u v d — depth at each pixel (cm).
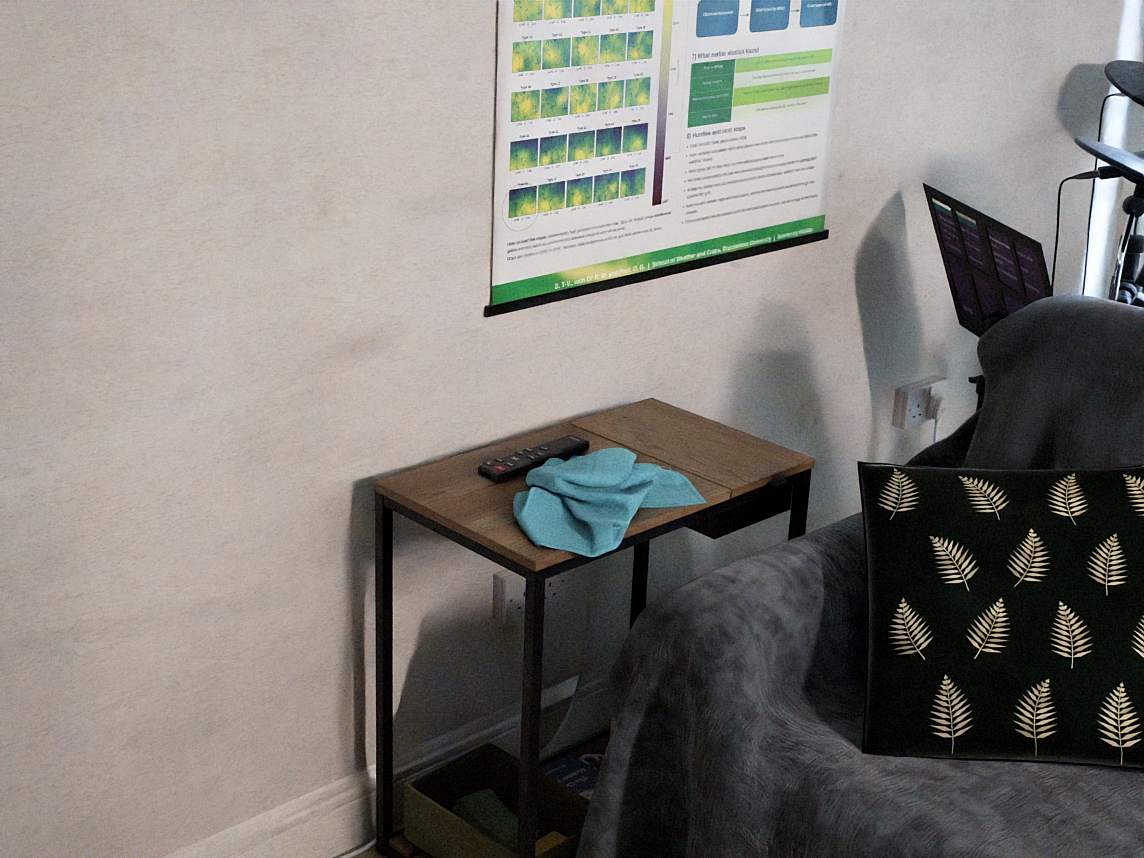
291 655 253.5
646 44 267.9
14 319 205.5
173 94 211.8
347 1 226.1
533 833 241.1
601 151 267.8
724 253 296.5
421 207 245.8
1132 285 347.3
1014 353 253.3
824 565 239.7
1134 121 388.4
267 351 233.8
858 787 213.7
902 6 313.5
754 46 286.4
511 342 266.9
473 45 243.7
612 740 232.3
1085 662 217.6
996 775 217.5
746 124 290.9
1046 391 246.8
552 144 259.8
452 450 264.7
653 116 273.9
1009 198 360.1
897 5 312.3
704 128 283.5
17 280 204.3
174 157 214.5
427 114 241.5
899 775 216.7
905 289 342.0
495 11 244.8
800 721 228.8
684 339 297.1
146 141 211.1
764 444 268.2
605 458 250.1
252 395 234.2
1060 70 359.5
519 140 254.7
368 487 254.5
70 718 228.5
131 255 214.3
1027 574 223.3
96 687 230.0
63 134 202.9
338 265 238.1
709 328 301.1
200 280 222.7
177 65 211.0
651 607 231.7
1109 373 240.5
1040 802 211.9
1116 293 295.0
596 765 290.5
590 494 237.8
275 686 253.0
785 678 232.8
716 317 301.6
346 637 260.4
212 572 238.3
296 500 245.3
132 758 238.0
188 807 247.9
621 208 274.9
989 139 347.8
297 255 232.6
